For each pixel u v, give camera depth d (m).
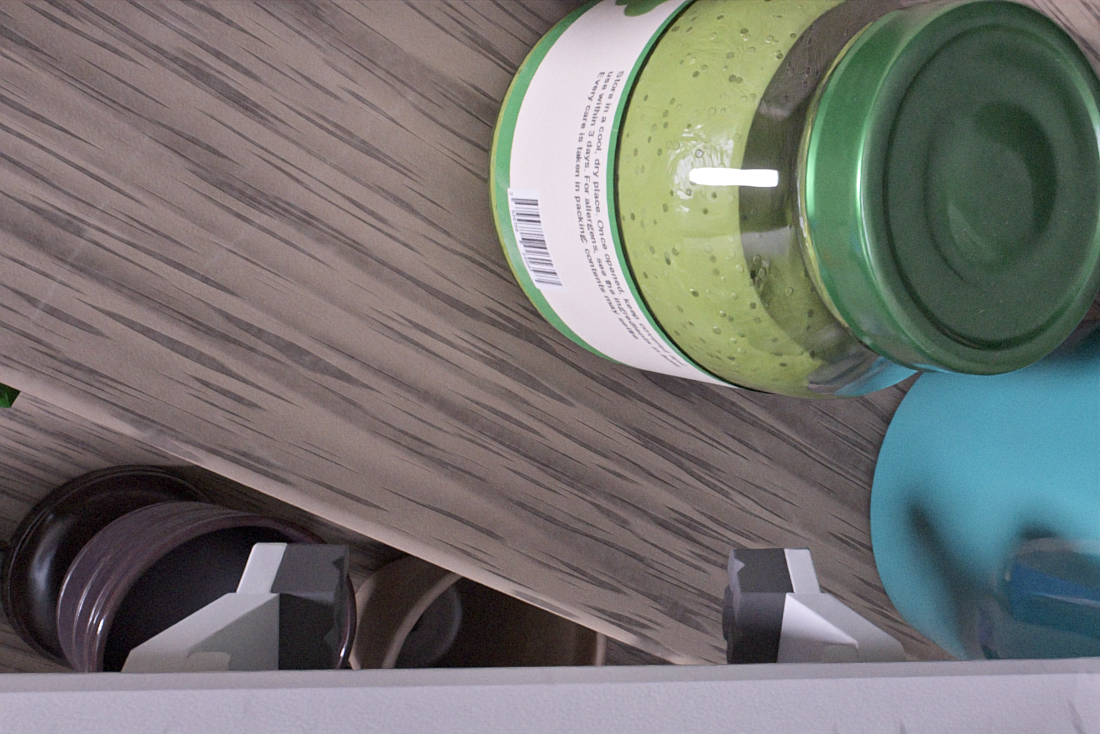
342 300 0.283
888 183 0.238
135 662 0.209
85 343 0.250
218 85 0.265
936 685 0.225
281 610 0.233
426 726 0.197
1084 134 0.273
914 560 0.366
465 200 0.301
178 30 0.259
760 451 0.359
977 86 0.252
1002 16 0.254
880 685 0.222
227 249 0.267
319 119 0.278
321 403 0.280
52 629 0.603
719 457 0.350
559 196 0.278
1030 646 0.335
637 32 0.277
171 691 0.194
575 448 0.321
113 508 0.618
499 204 0.295
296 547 0.244
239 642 0.225
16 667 0.611
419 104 0.293
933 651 0.406
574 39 0.292
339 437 0.283
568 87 0.282
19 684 0.190
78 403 0.250
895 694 0.221
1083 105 0.272
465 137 0.300
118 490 0.621
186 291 0.262
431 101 0.294
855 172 0.233
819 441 0.373
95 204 0.251
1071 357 0.354
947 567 0.353
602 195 0.267
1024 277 0.263
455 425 0.301
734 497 0.354
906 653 0.398
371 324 0.287
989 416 0.355
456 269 0.300
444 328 0.298
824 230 0.240
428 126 0.294
